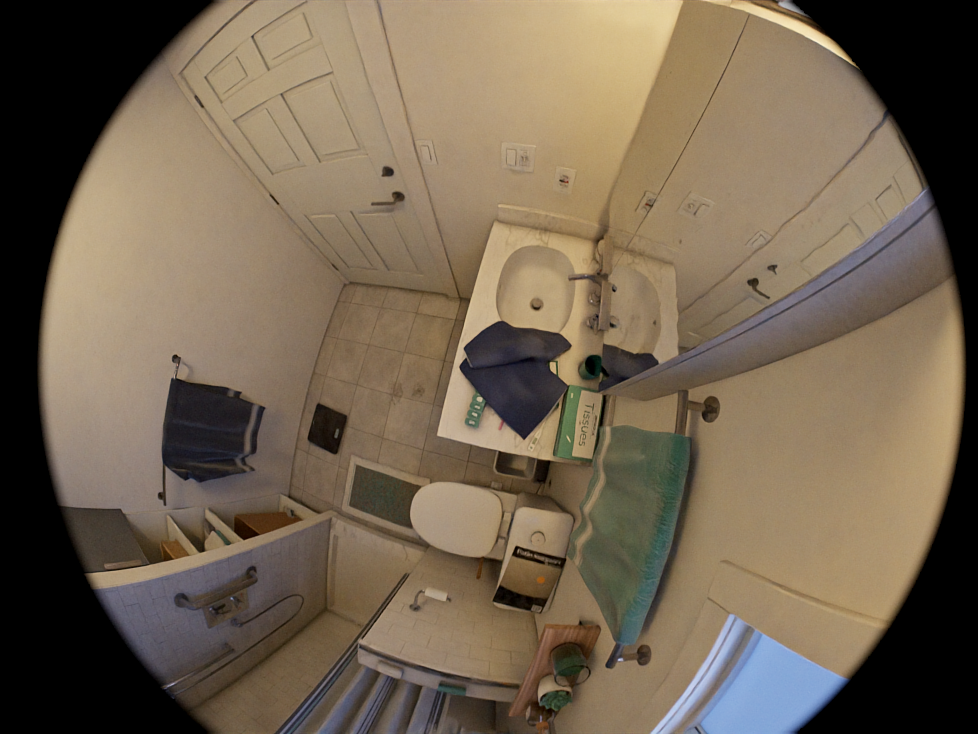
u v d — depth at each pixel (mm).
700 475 348
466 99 560
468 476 1669
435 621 798
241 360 1123
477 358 907
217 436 908
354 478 1650
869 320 87
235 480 1083
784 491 177
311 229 1302
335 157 797
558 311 1141
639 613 274
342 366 1840
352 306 1951
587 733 208
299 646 801
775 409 225
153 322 503
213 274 808
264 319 1256
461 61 431
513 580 831
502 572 845
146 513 373
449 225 1193
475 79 489
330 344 1881
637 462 425
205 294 789
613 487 526
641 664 247
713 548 258
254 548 769
